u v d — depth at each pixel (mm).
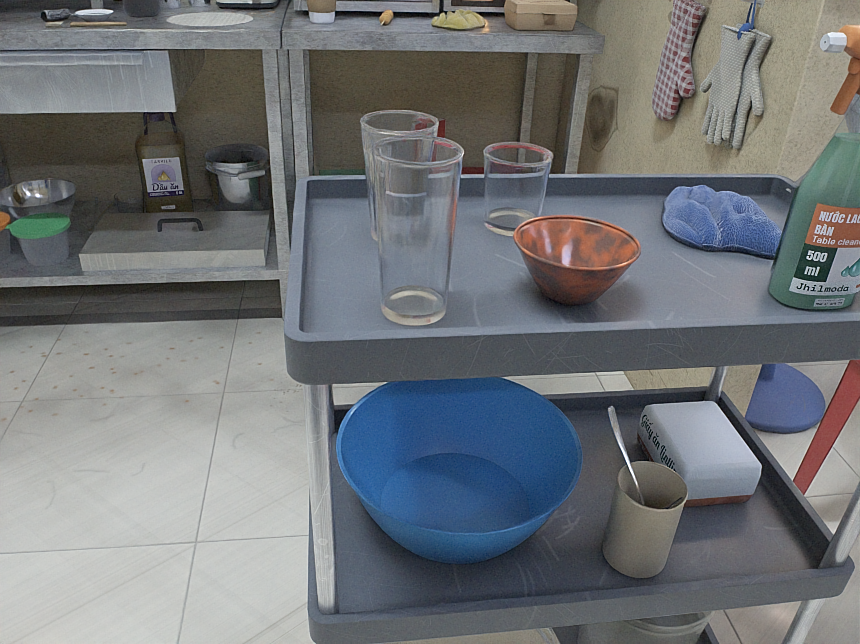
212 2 2034
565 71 2426
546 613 763
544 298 678
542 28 1807
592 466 982
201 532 1476
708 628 1148
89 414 1780
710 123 1447
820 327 607
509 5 1820
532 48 1786
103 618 1293
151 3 1772
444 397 985
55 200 2332
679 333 590
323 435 613
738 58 1339
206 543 1452
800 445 1784
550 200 890
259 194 2303
